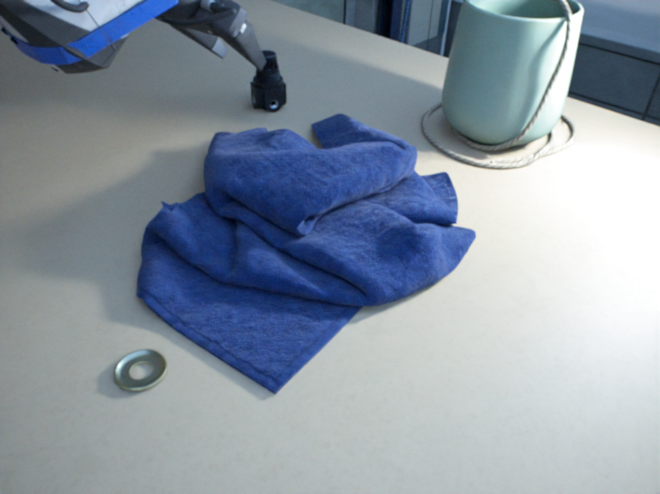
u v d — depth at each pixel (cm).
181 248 51.5
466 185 65.9
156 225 52.1
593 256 56.4
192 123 75.5
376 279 48.8
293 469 37.8
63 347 45.3
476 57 65.4
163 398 41.8
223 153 61.2
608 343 47.5
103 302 49.3
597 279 53.8
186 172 66.0
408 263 50.1
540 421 41.4
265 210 52.8
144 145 70.6
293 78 88.1
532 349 46.7
